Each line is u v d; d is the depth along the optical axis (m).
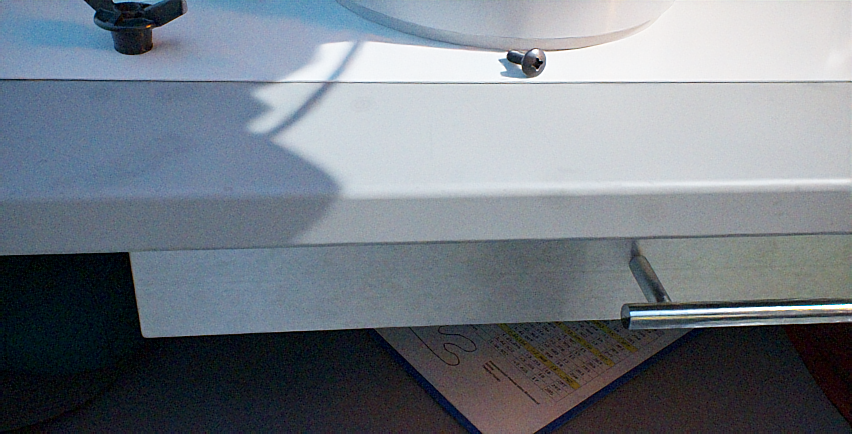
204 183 0.308
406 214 0.321
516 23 0.407
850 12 0.495
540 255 0.398
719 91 0.401
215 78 0.374
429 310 0.410
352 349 0.876
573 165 0.336
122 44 0.383
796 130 0.373
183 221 0.310
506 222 0.330
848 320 0.387
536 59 0.393
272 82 0.378
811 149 0.360
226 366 0.845
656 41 0.442
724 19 0.474
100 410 0.789
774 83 0.412
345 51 0.407
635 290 0.420
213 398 0.810
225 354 0.858
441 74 0.394
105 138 0.328
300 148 0.333
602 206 0.331
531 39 0.418
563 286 0.412
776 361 0.907
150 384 0.819
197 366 0.842
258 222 0.314
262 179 0.313
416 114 0.363
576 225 0.335
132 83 0.367
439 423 0.803
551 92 0.389
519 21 0.406
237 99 0.362
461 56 0.412
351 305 0.402
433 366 0.856
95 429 0.771
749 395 0.863
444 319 0.415
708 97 0.395
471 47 0.421
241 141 0.334
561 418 0.814
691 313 0.374
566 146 0.349
